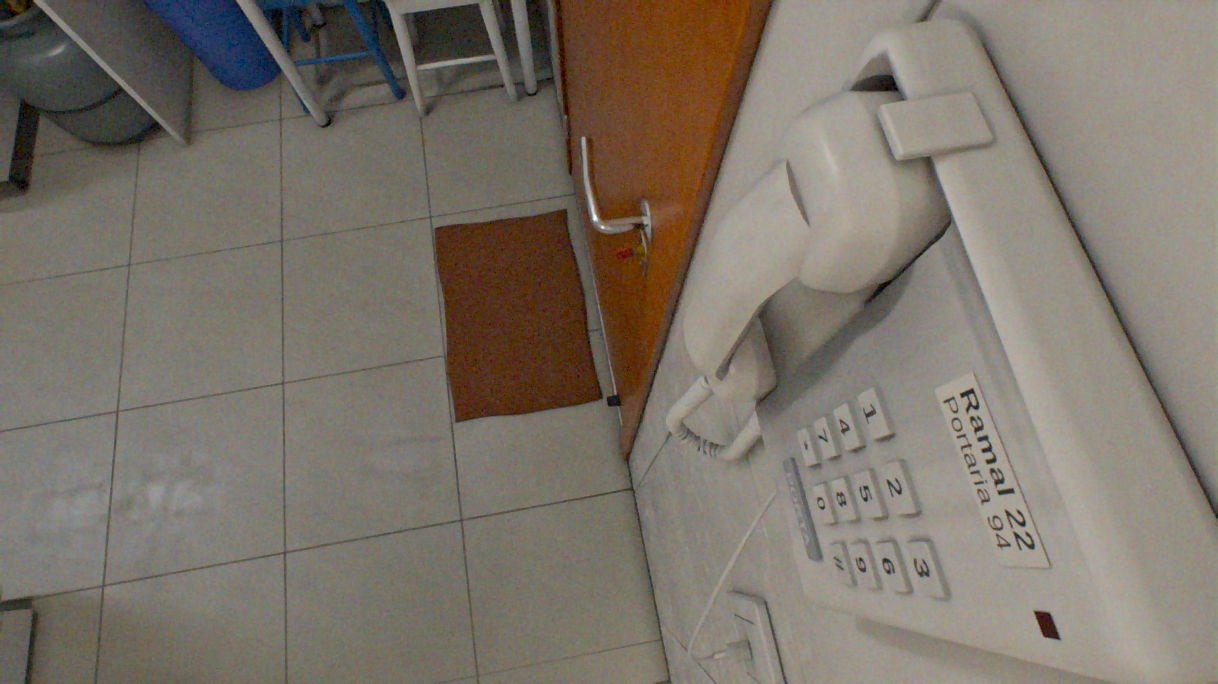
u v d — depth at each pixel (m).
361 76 2.071
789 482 0.259
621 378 1.409
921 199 0.140
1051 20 0.134
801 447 0.238
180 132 1.946
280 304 1.798
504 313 1.777
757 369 0.263
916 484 0.163
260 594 1.538
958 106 0.139
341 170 1.949
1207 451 0.117
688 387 0.619
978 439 0.134
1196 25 0.106
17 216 1.904
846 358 0.192
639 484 1.423
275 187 1.930
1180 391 0.120
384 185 1.929
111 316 1.790
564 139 1.822
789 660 0.424
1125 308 0.128
